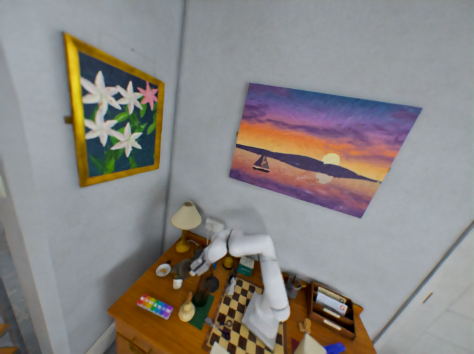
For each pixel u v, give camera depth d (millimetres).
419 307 827
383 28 623
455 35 570
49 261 588
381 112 667
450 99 611
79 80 515
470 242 685
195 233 1201
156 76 797
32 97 434
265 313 726
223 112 908
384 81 659
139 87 722
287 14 708
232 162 938
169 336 651
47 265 590
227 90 871
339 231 861
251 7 744
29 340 981
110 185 729
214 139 966
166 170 1097
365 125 695
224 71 852
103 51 544
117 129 681
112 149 685
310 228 908
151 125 852
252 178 922
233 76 843
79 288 730
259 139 855
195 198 1121
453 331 803
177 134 1041
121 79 637
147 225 1072
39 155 479
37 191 498
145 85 748
